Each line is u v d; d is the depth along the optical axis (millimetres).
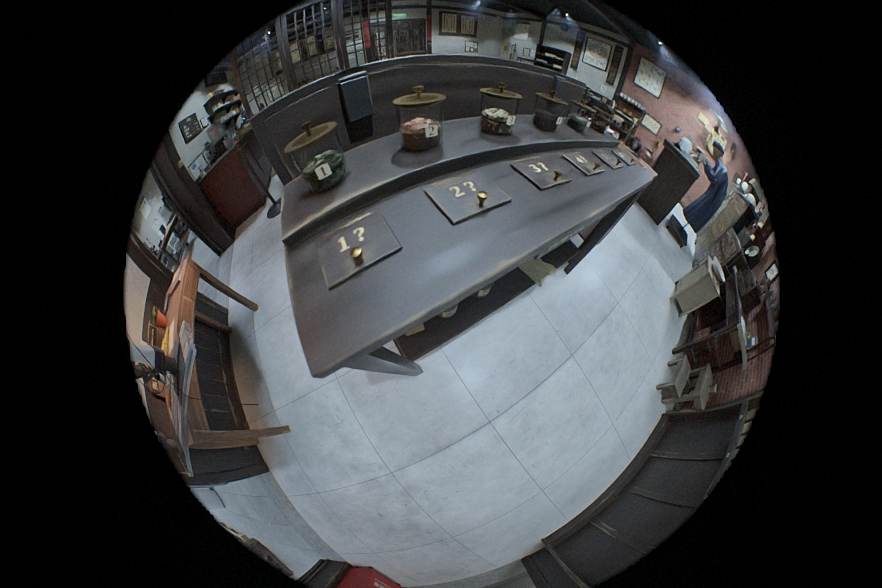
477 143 340
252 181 1247
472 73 332
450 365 1017
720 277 581
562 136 405
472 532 584
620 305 1163
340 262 248
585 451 785
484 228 282
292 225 250
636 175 434
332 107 267
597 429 837
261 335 1018
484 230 281
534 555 397
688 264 1408
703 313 1023
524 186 328
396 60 232
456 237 274
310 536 376
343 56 723
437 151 321
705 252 1128
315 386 929
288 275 248
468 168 344
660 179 1243
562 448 812
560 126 447
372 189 280
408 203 301
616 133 2424
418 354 827
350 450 797
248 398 818
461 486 742
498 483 745
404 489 721
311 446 771
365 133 376
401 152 322
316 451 763
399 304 235
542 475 749
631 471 592
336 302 233
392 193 310
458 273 252
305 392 907
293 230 246
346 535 482
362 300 235
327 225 281
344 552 368
